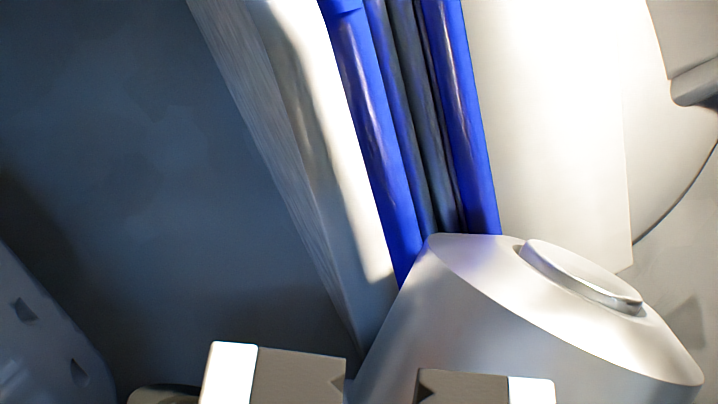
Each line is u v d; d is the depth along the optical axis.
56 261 0.376
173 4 0.383
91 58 0.381
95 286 0.376
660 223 0.383
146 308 0.376
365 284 0.341
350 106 0.299
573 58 0.315
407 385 0.314
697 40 0.359
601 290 0.316
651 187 0.370
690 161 0.376
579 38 0.311
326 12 0.281
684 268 0.382
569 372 0.304
